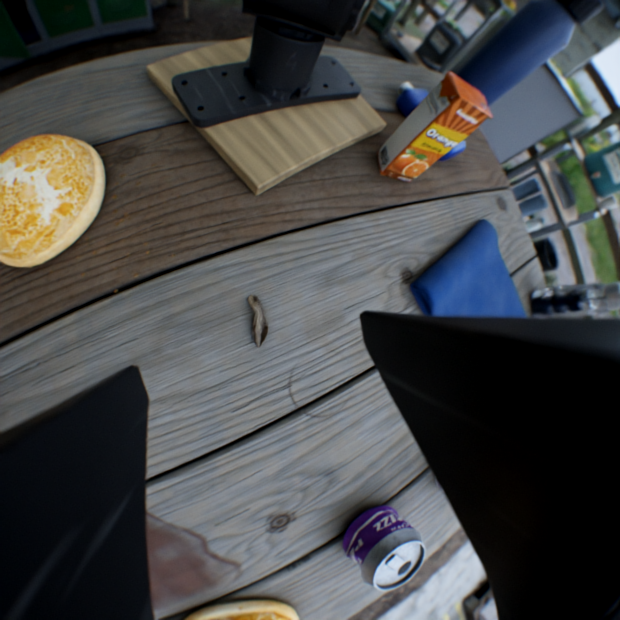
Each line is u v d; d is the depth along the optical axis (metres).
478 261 0.266
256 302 0.181
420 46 1.373
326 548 0.178
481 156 0.344
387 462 0.210
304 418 0.188
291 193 0.206
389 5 1.244
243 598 0.144
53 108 0.129
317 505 0.181
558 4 0.108
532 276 0.354
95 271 0.143
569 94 0.576
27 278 0.121
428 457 0.054
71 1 0.422
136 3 0.611
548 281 1.747
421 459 0.225
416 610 0.993
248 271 0.186
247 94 0.175
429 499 0.224
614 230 1.160
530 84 0.640
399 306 0.233
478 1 0.860
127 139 0.157
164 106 0.170
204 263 0.174
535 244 1.392
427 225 0.262
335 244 0.215
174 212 0.169
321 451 0.189
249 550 0.155
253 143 0.183
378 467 0.206
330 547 0.179
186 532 0.141
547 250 1.440
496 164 0.362
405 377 0.058
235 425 0.168
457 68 0.811
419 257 0.251
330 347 0.203
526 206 1.426
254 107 0.177
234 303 0.179
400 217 0.248
